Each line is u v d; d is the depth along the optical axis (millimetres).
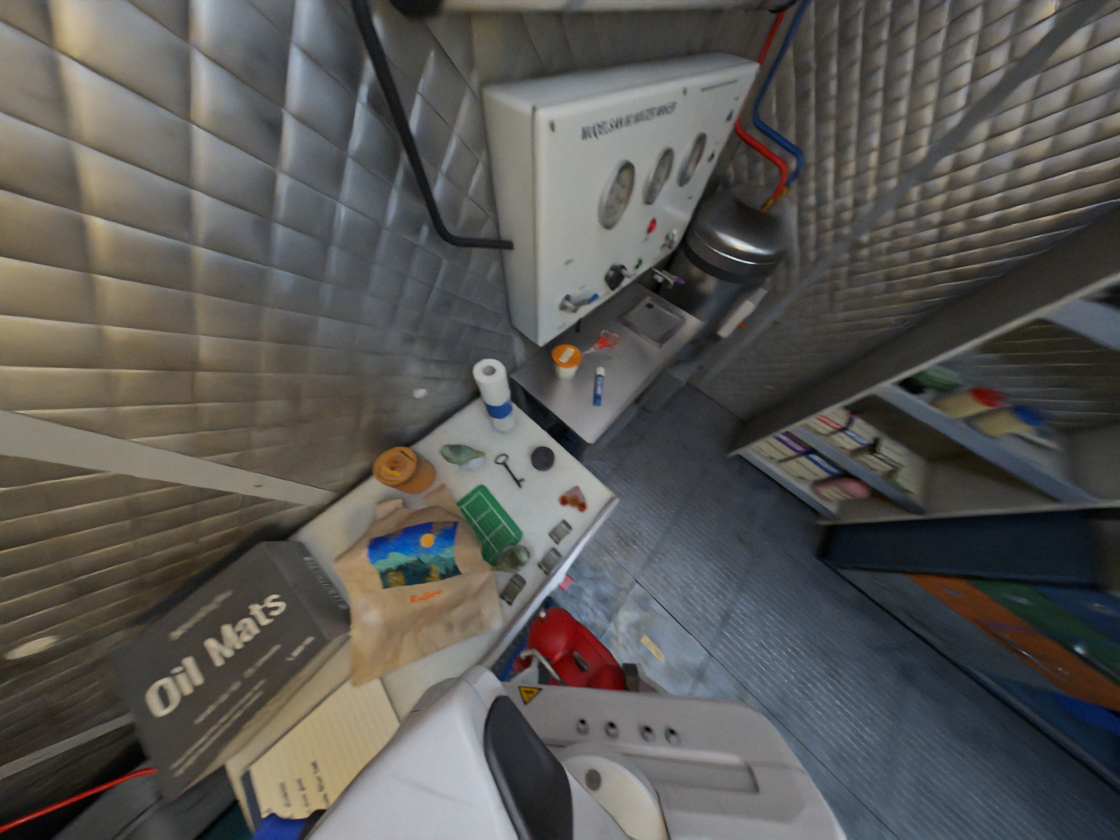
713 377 1773
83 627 389
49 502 283
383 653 474
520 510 626
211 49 197
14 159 173
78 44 166
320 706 444
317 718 437
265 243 279
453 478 648
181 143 211
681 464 1640
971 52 655
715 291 1046
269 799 395
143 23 176
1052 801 1079
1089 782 1116
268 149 243
